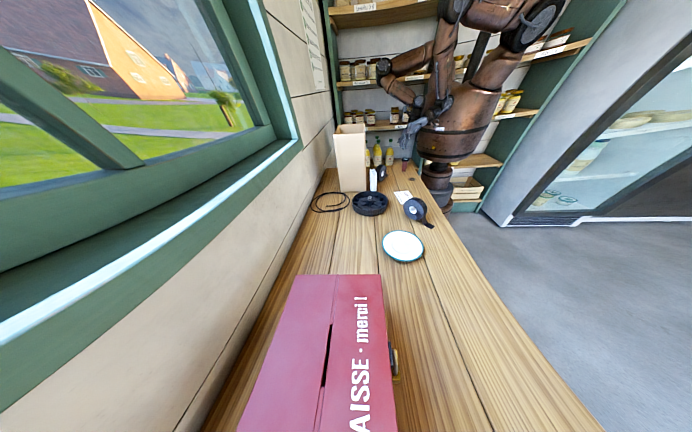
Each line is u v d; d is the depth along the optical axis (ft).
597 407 2.960
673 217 5.565
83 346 0.550
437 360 1.000
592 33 3.789
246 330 1.146
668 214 5.491
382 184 2.746
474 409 0.880
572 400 0.926
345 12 3.446
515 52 2.456
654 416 2.978
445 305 1.222
